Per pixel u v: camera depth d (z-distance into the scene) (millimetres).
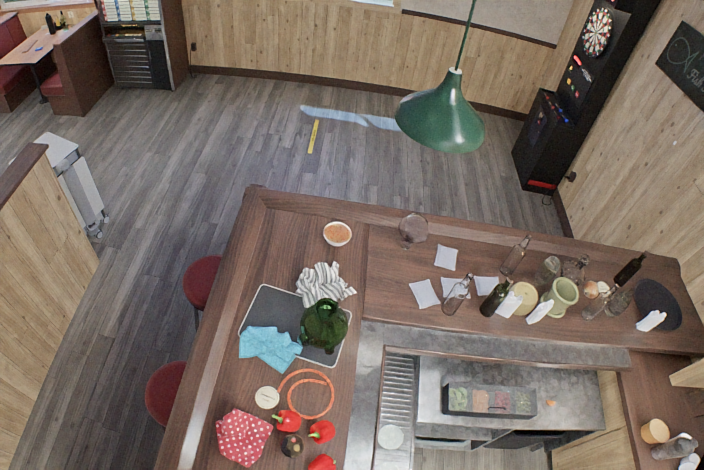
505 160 4249
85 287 3068
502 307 1781
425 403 1854
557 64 3917
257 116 4581
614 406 1737
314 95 4896
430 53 4443
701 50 1855
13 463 2152
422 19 4148
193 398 1530
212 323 1747
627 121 2654
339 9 4263
